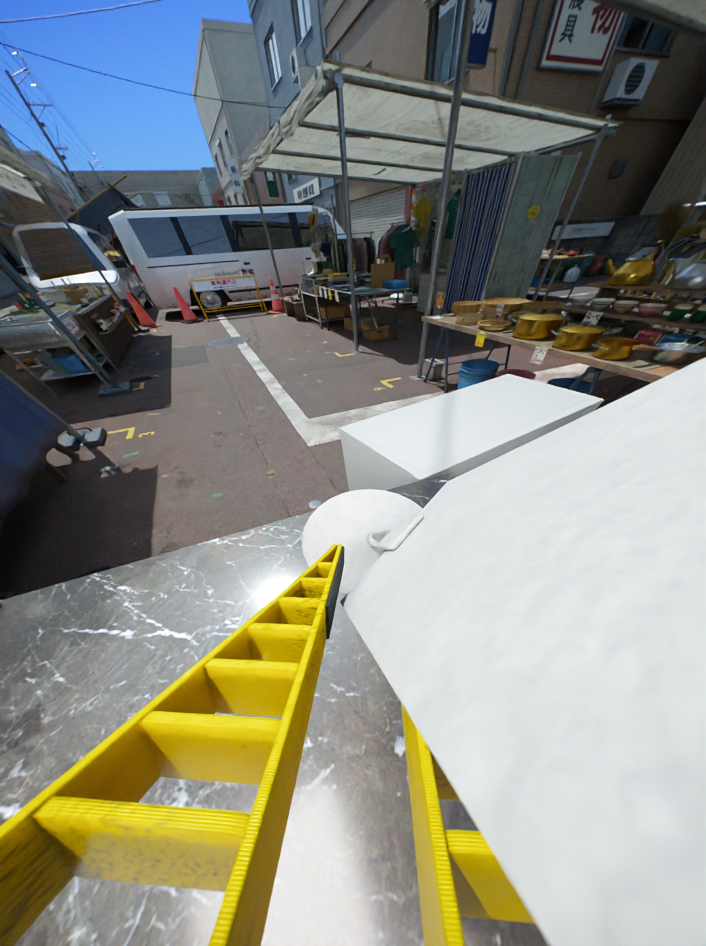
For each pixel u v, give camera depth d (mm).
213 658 67
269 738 51
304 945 206
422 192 4783
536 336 1647
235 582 434
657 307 1441
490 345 3595
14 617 410
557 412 854
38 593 437
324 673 336
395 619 60
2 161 2506
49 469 1792
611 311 1633
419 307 5336
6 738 305
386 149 3388
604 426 57
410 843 239
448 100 2297
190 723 52
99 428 2281
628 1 1398
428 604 54
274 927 212
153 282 5593
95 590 436
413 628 52
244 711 69
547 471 61
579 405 880
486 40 5162
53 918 220
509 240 3347
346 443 877
